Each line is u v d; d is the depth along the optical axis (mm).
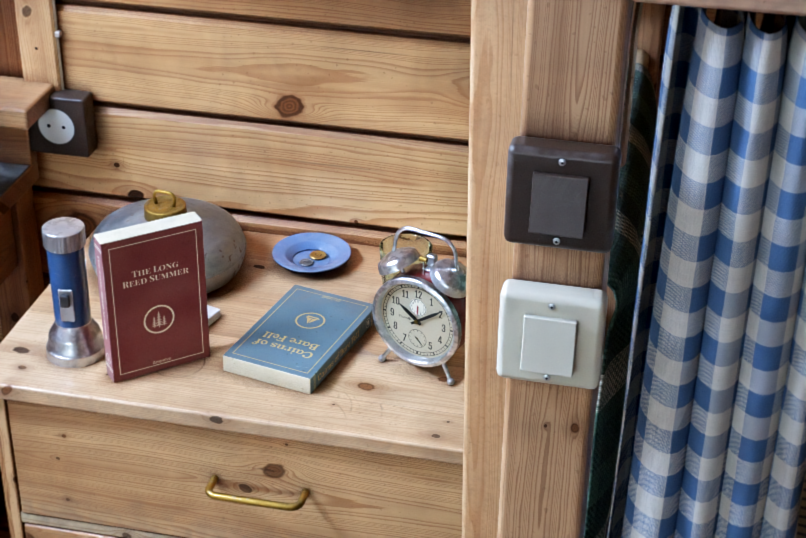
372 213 2046
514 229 1124
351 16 1913
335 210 2056
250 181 2062
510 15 1163
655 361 1206
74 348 1794
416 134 1977
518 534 1294
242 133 2028
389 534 1782
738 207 1113
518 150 1093
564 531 1282
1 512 2320
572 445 1237
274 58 1964
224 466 1785
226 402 1747
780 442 1224
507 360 1182
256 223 2092
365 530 1787
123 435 1795
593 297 1146
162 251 1726
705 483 1238
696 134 1098
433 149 1979
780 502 1245
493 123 1211
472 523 1414
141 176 2095
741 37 1072
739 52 1074
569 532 1281
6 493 1882
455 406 1746
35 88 2024
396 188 2019
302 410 1735
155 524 1853
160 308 1760
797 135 1078
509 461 1259
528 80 1090
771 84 1066
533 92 1093
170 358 1799
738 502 1246
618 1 1047
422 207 2025
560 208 1101
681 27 1185
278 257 2002
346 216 2057
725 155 1107
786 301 1147
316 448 1743
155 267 1731
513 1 1157
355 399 1755
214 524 1833
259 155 2039
